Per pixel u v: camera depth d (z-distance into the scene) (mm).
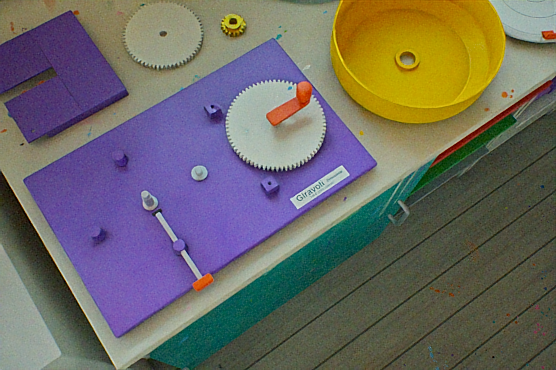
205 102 803
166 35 854
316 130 778
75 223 734
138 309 695
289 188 758
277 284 1065
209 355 1324
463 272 1513
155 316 710
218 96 807
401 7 886
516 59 861
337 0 894
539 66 857
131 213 740
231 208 746
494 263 1524
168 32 856
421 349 1438
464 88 835
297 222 759
